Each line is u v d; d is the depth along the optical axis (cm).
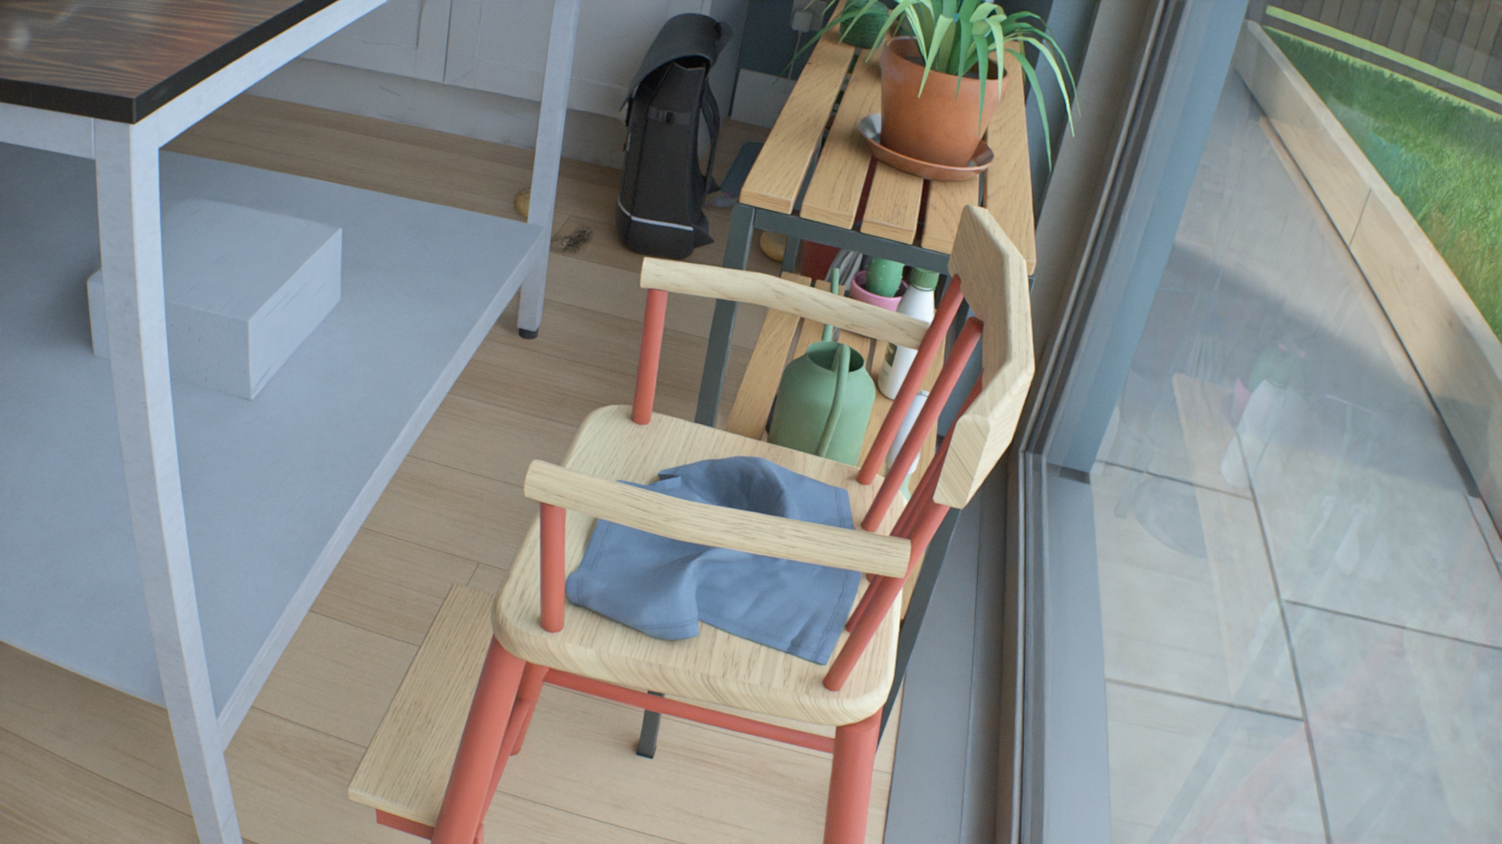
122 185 78.7
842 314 104.8
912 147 121.8
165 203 198.6
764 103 338.7
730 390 225.7
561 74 200.4
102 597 121.9
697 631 89.5
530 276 220.4
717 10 279.6
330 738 142.3
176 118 82.3
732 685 87.2
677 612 88.5
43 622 116.3
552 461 198.2
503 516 184.6
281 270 162.8
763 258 272.7
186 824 125.7
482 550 177.3
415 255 198.3
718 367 121.4
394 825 104.3
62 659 113.0
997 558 198.0
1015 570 185.4
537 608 89.6
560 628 87.9
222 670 118.2
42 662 138.7
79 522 130.5
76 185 198.8
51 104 74.9
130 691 112.9
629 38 276.6
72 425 144.6
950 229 112.7
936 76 116.1
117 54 80.4
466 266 198.3
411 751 107.2
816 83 141.5
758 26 329.8
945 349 226.0
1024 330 82.8
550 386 215.9
